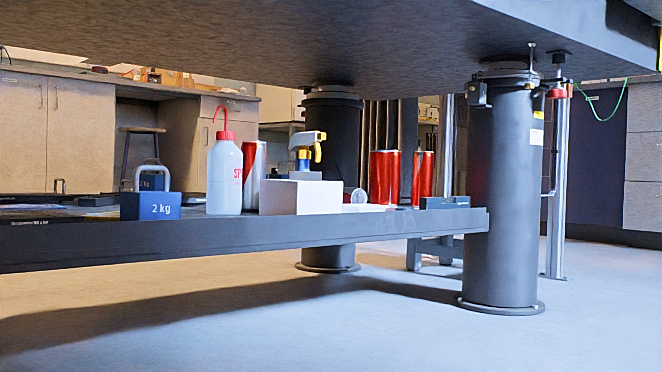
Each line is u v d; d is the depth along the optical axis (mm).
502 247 1514
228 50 1592
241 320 1371
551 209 2053
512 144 1506
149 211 921
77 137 3473
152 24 1323
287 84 2198
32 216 820
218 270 2025
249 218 1009
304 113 2229
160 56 1709
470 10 1134
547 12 1265
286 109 4789
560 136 2031
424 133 5940
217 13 1212
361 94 2420
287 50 1568
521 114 1505
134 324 1309
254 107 4328
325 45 1491
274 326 1328
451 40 1393
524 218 1515
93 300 1527
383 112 2916
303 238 1093
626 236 3182
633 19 1588
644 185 2968
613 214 3159
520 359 1142
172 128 4330
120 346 1148
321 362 1089
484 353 1173
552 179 2045
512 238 1511
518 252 1513
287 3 1123
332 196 1159
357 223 1189
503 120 1510
